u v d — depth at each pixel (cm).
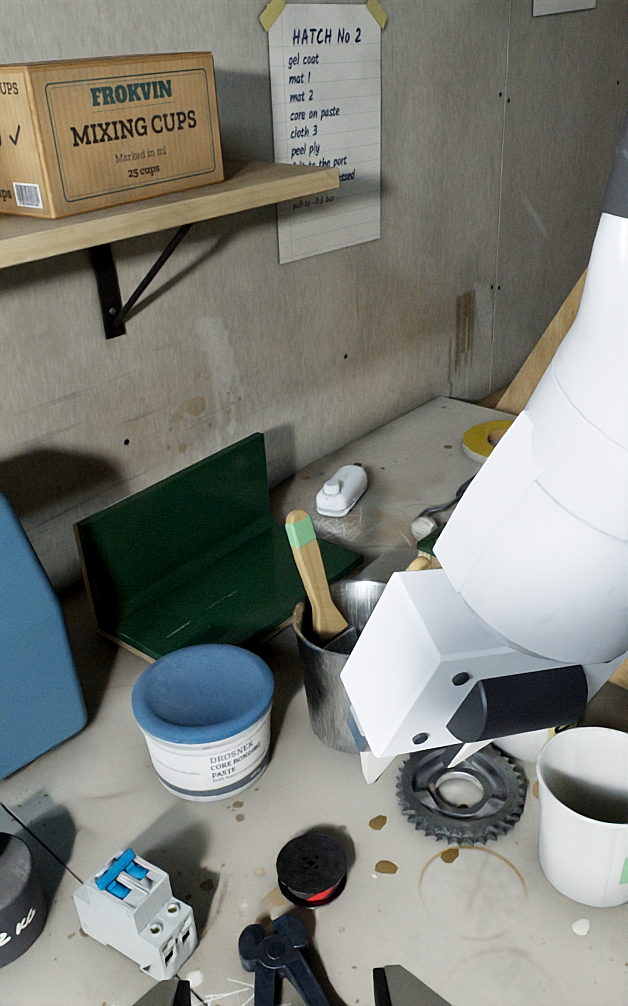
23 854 63.7
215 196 77.0
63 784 76.9
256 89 103.1
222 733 69.7
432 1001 13.5
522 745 75.4
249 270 110.9
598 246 23.6
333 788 74.9
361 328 131.0
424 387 148.3
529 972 59.6
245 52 100.4
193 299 105.6
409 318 139.2
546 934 62.0
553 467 25.2
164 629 91.2
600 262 23.5
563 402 24.6
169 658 78.2
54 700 77.5
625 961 59.9
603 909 63.5
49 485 98.2
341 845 69.6
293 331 120.2
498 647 29.6
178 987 14.6
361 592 81.6
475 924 62.9
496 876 66.4
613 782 67.4
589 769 67.7
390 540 110.2
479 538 27.8
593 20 153.3
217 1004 58.8
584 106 159.7
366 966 60.6
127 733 82.1
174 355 106.0
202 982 60.2
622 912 63.2
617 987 58.3
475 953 61.0
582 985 58.6
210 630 90.6
